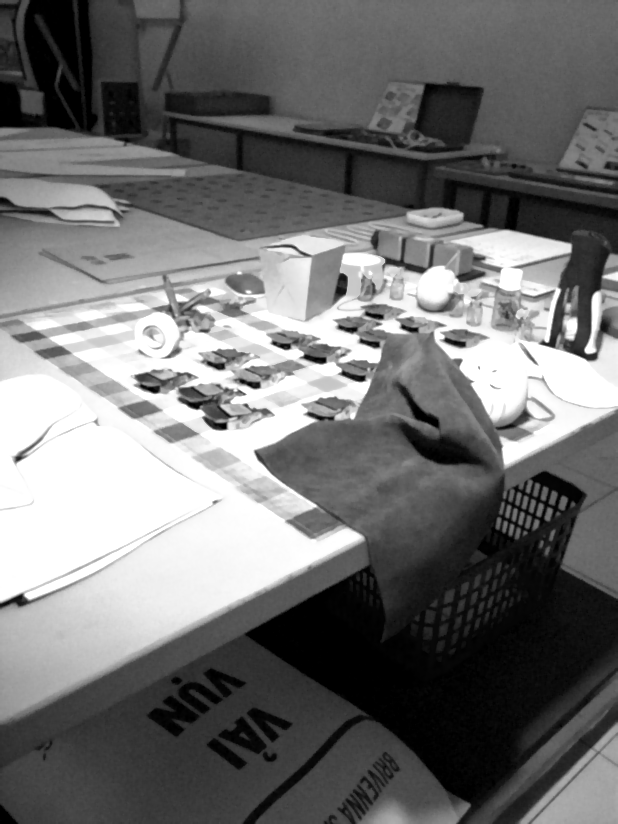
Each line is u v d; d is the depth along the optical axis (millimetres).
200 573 603
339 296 1291
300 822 983
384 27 4595
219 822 971
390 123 4474
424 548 693
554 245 1685
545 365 993
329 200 2058
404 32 4499
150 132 5916
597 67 3729
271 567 614
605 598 1745
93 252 1459
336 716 1138
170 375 917
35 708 480
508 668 1533
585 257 1011
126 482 713
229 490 717
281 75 5342
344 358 1031
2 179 1806
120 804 1022
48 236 1582
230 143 5945
